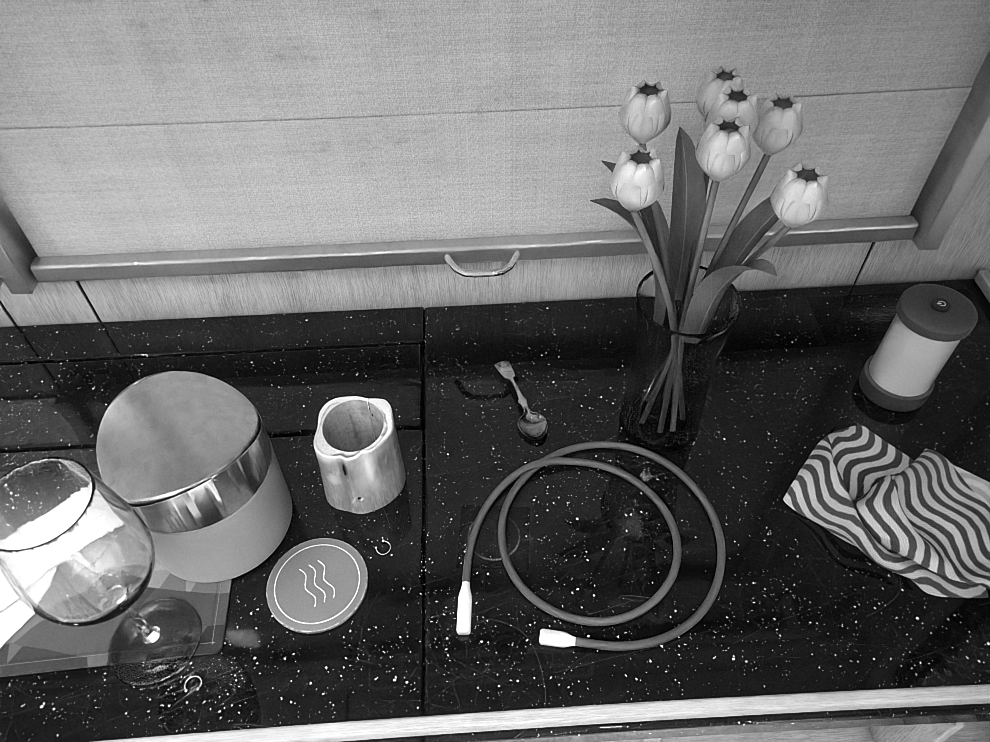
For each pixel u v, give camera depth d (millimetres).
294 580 759
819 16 732
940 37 755
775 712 675
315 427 881
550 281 987
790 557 774
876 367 876
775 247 966
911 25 744
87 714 689
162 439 674
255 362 944
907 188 885
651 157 551
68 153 791
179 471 654
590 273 980
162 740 657
